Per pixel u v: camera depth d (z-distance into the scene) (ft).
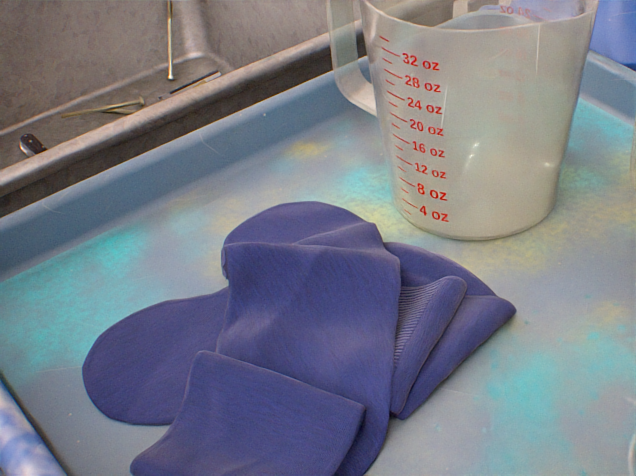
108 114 3.974
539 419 1.404
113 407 1.428
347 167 1.900
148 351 1.516
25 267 1.676
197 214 1.797
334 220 1.758
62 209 1.689
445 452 1.362
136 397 1.441
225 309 1.583
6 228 1.636
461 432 1.389
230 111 2.432
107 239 1.746
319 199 1.823
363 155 1.931
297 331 1.461
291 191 1.844
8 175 2.049
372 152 1.938
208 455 1.323
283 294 1.501
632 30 2.132
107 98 4.073
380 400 1.379
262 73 2.375
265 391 1.373
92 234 1.742
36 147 3.732
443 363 1.446
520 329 1.547
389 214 1.783
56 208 1.682
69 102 4.032
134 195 1.776
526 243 1.710
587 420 1.400
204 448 1.336
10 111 3.873
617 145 1.937
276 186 1.858
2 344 1.543
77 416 1.423
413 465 1.346
